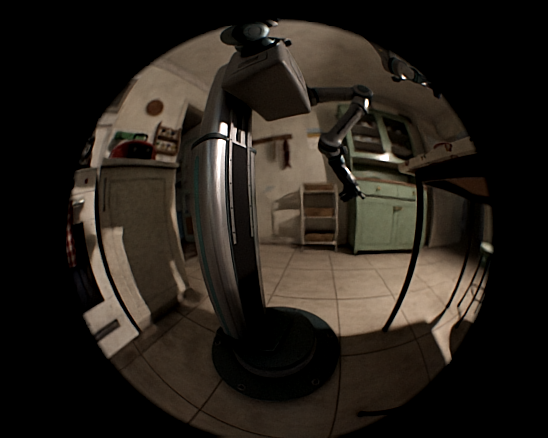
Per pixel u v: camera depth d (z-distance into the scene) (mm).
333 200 1720
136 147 313
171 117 766
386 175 1430
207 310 686
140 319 328
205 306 720
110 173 201
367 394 134
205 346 421
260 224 2070
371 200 1239
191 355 343
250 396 192
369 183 1206
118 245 299
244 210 373
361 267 1141
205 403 122
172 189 623
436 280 566
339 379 255
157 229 543
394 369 184
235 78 153
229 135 278
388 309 554
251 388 228
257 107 291
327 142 380
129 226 366
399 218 1173
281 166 1811
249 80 167
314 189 1525
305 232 1737
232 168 312
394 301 597
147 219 475
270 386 242
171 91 539
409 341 275
